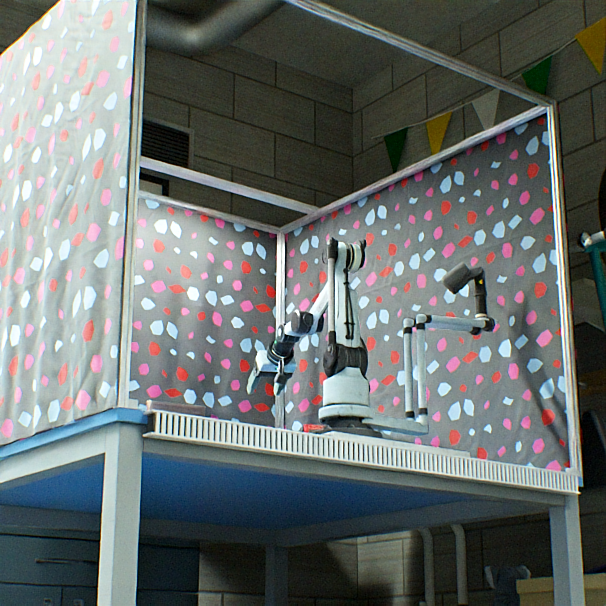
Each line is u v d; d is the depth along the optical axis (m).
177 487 2.826
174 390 3.598
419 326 2.796
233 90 4.754
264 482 2.750
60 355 2.310
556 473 2.702
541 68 4.188
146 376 3.547
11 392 2.460
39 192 2.540
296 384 3.771
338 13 2.681
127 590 2.032
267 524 3.495
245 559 4.253
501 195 3.204
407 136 4.782
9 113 2.768
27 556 3.329
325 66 4.969
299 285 3.862
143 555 3.541
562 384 2.910
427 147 4.667
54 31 2.646
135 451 2.106
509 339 3.082
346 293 2.723
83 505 3.125
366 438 2.440
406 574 4.315
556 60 4.181
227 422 2.190
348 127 5.081
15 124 2.729
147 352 3.570
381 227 3.586
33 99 2.666
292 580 4.349
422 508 3.125
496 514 2.915
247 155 4.714
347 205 3.742
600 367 3.770
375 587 4.437
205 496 2.964
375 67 4.975
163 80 4.559
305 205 3.811
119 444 2.090
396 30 4.691
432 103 4.692
